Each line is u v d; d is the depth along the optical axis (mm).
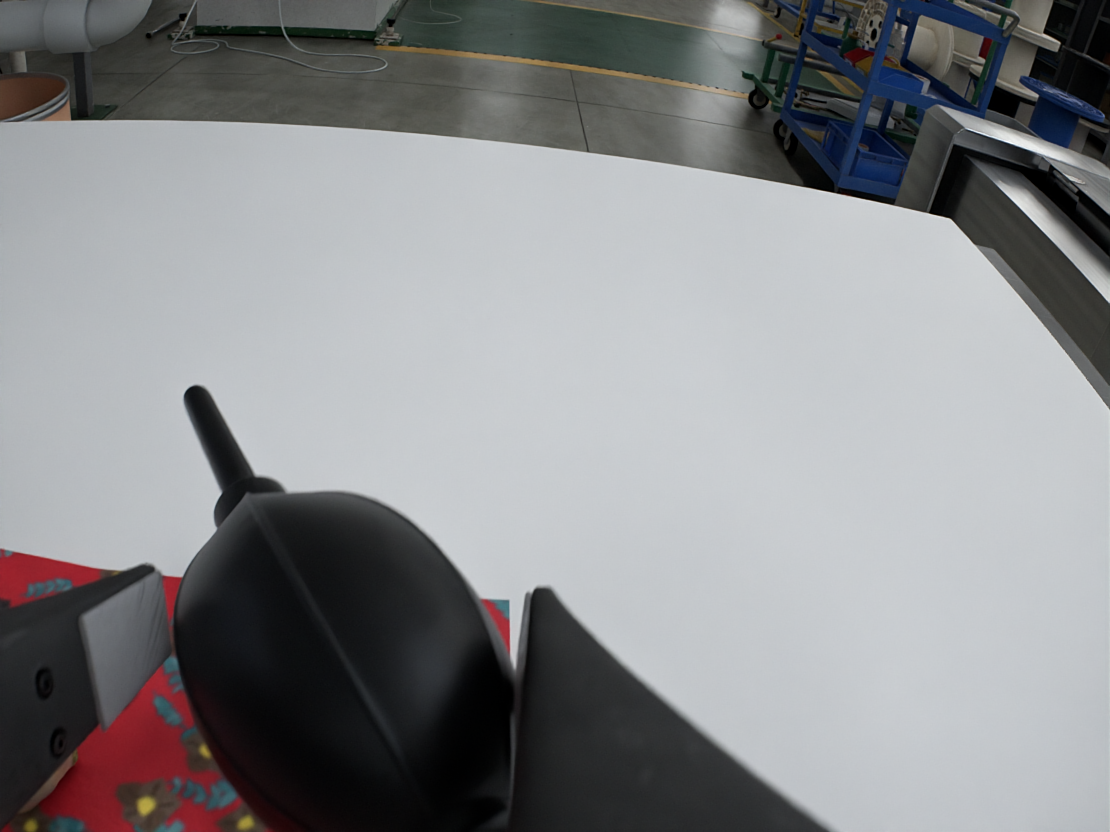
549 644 106
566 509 370
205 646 120
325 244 527
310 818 106
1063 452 470
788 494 400
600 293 526
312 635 114
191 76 2917
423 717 110
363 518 138
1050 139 2765
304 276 492
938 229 740
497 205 608
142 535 318
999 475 440
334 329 453
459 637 123
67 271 463
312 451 374
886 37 2170
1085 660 332
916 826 260
